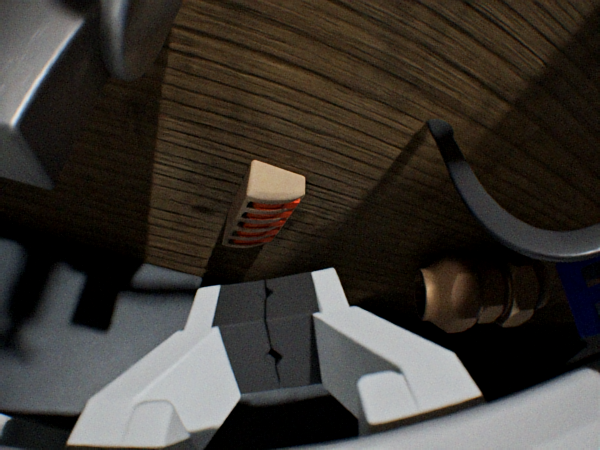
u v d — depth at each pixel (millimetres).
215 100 101
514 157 112
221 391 56
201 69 92
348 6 76
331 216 146
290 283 66
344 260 175
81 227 161
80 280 163
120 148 117
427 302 150
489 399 221
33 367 129
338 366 54
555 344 292
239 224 127
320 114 104
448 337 241
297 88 97
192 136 113
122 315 163
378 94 97
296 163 122
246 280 197
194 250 173
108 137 113
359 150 116
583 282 152
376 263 176
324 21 80
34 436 155
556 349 288
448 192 130
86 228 161
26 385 123
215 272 191
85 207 147
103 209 148
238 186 133
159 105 102
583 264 156
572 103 90
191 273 194
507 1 69
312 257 173
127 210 148
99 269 171
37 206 147
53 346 139
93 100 56
